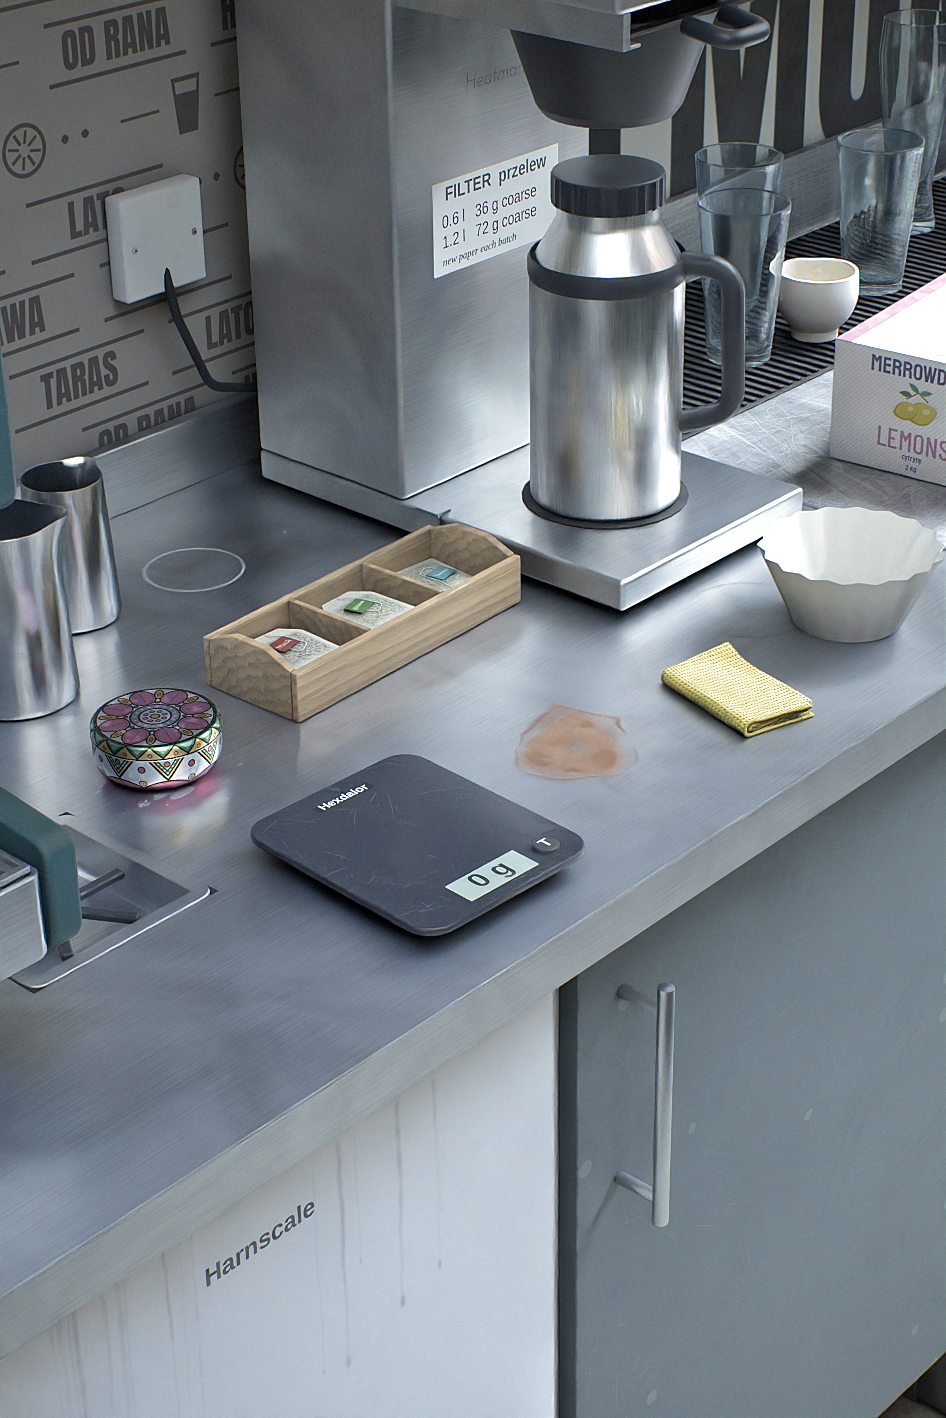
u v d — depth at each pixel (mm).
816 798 1754
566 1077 1720
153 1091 1431
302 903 1599
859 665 1869
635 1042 1754
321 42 1927
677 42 1828
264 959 1545
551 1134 1710
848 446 2194
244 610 1965
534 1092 1677
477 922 1577
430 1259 1646
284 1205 1509
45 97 1950
